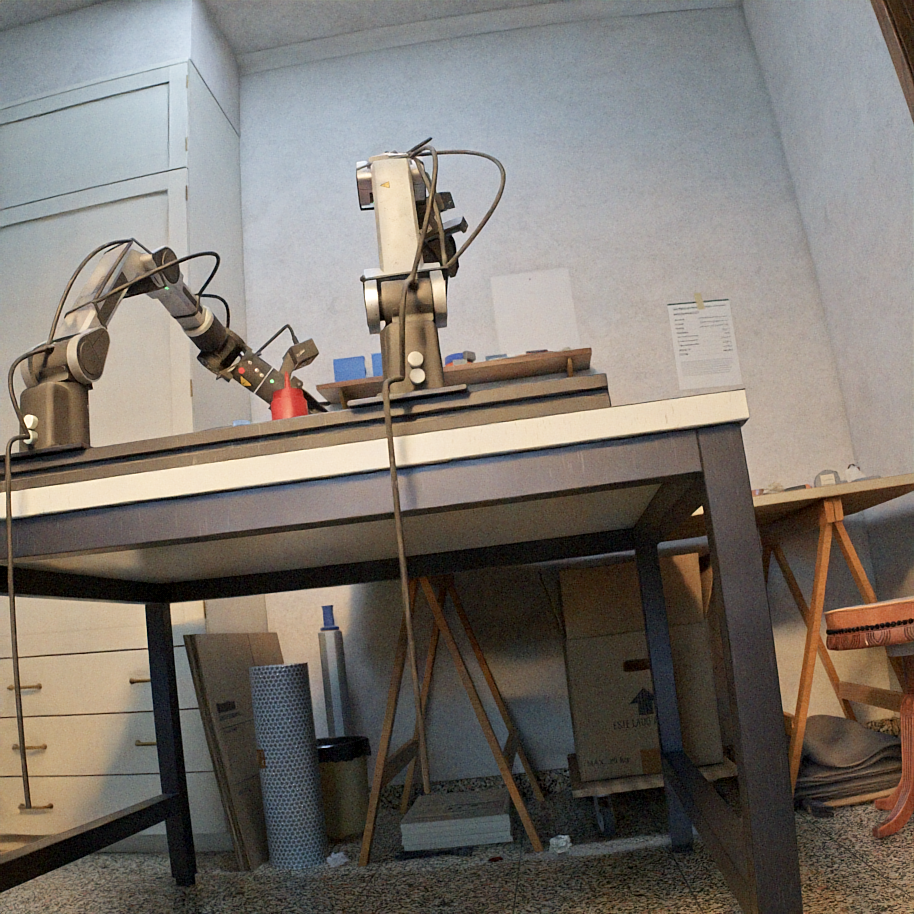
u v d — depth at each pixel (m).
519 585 2.806
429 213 1.012
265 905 1.719
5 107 2.730
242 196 3.169
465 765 2.714
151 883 1.933
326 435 0.969
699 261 2.951
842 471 2.769
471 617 2.802
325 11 3.056
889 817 1.626
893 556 2.519
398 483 0.946
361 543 1.627
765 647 0.866
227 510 0.965
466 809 2.238
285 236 3.119
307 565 1.948
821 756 2.044
